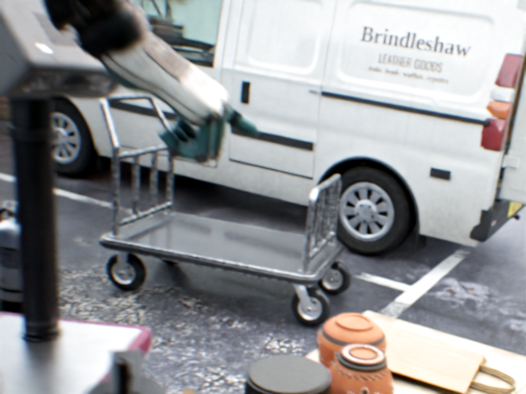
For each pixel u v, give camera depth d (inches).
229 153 169.88
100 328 34.22
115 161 110.19
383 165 167.12
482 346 49.53
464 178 147.98
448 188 150.09
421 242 160.96
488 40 140.78
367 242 163.11
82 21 20.19
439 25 144.13
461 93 144.00
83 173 194.66
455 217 151.79
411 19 146.17
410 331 48.50
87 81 27.60
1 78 25.04
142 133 178.61
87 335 33.24
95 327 34.24
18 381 28.18
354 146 155.88
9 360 29.73
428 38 145.20
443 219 153.15
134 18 20.76
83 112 183.92
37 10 25.77
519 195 155.73
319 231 117.17
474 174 146.96
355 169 159.34
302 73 156.23
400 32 147.26
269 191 169.60
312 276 111.63
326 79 154.33
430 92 146.29
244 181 171.37
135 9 20.87
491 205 152.18
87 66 26.82
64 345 31.87
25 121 28.18
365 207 160.21
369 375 33.31
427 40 145.32
